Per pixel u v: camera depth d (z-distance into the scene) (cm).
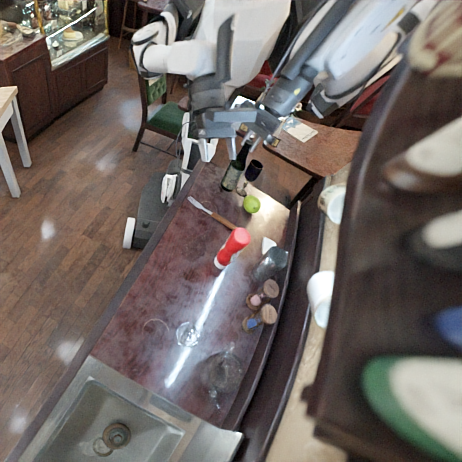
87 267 171.5
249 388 56.5
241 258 76.9
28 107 187.8
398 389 16.8
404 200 26.9
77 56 190.8
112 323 69.3
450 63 35.1
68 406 61.2
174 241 78.8
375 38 49.4
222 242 79.0
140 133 194.3
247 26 65.4
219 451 50.7
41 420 59.7
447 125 31.5
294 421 37.3
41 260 173.5
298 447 33.5
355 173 30.4
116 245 177.8
